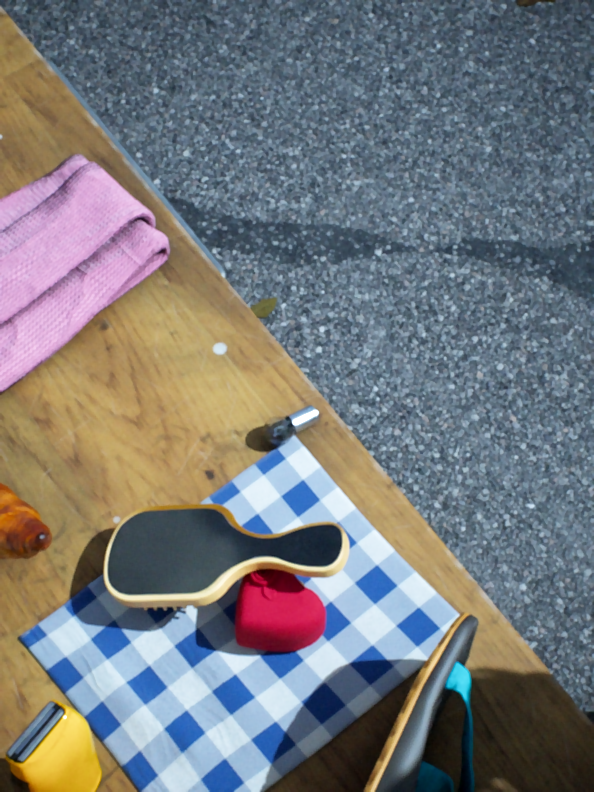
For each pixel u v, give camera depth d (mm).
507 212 2178
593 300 2099
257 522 1124
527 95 2282
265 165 2233
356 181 2214
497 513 1944
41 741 926
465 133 2251
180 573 1054
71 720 936
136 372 1192
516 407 2020
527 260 2136
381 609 1087
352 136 2255
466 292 2112
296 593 1050
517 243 2150
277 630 1041
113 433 1166
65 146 1306
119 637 1082
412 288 2119
